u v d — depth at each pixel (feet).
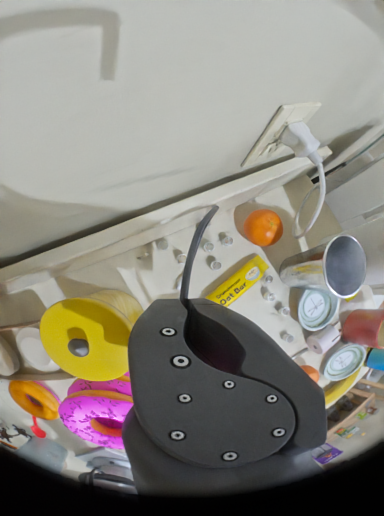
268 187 1.008
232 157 0.724
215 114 0.436
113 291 0.760
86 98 0.251
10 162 0.269
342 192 1.196
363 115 0.970
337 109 0.697
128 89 0.274
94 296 0.551
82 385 0.365
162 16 0.172
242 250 0.991
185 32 0.209
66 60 0.176
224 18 0.199
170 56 0.244
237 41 0.251
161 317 0.300
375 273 0.583
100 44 0.179
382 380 1.647
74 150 0.340
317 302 0.873
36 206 0.430
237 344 0.233
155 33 0.195
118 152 0.414
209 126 0.474
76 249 0.619
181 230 0.999
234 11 0.188
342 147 1.729
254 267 0.893
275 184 1.027
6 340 0.568
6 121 0.200
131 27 0.173
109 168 0.452
